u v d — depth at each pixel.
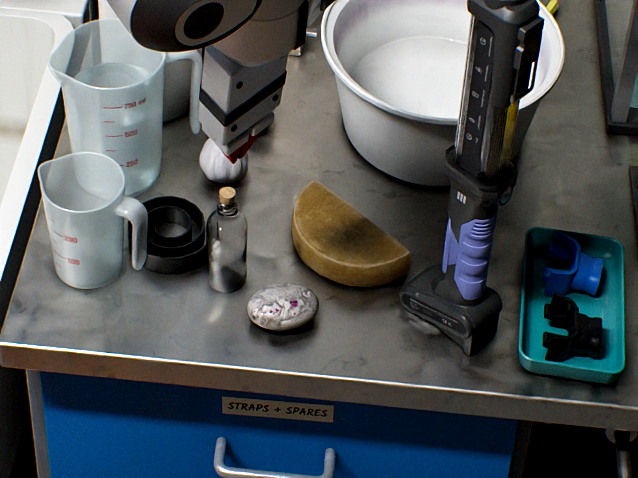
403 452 1.455
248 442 1.465
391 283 1.448
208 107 1.239
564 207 1.537
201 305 1.415
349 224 1.459
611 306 1.434
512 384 1.365
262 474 1.433
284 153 1.575
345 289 1.439
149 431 1.467
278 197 1.527
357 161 1.572
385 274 1.431
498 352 1.392
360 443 1.452
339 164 1.567
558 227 1.515
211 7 1.043
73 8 1.788
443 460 1.457
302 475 1.435
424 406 1.372
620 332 1.393
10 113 1.854
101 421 1.464
